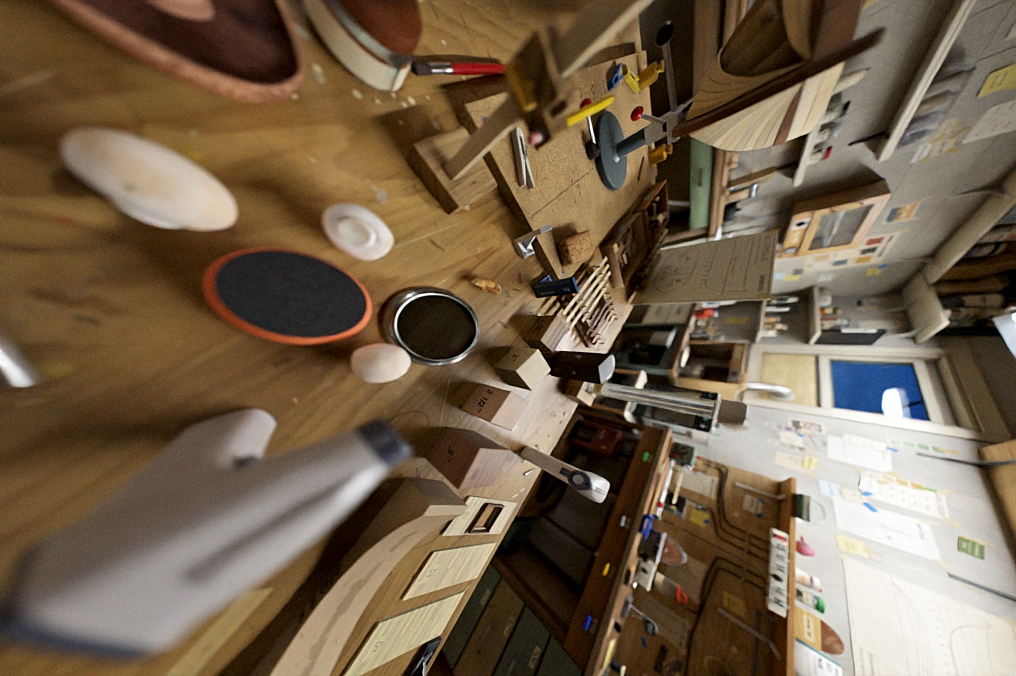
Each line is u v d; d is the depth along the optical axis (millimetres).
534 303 369
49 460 114
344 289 165
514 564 1343
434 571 303
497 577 1182
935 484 1086
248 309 134
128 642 51
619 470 1764
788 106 195
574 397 472
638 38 475
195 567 56
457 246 256
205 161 132
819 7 160
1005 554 902
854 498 1162
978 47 936
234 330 150
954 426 1222
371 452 88
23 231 102
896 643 878
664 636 1117
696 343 1822
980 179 1194
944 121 1098
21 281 103
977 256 1317
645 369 1722
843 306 1868
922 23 941
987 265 1317
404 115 199
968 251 1317
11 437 107
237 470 77
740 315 2263
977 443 1113
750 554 1175
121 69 112
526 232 322
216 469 90
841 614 967
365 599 228
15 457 108
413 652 304
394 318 212
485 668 968
